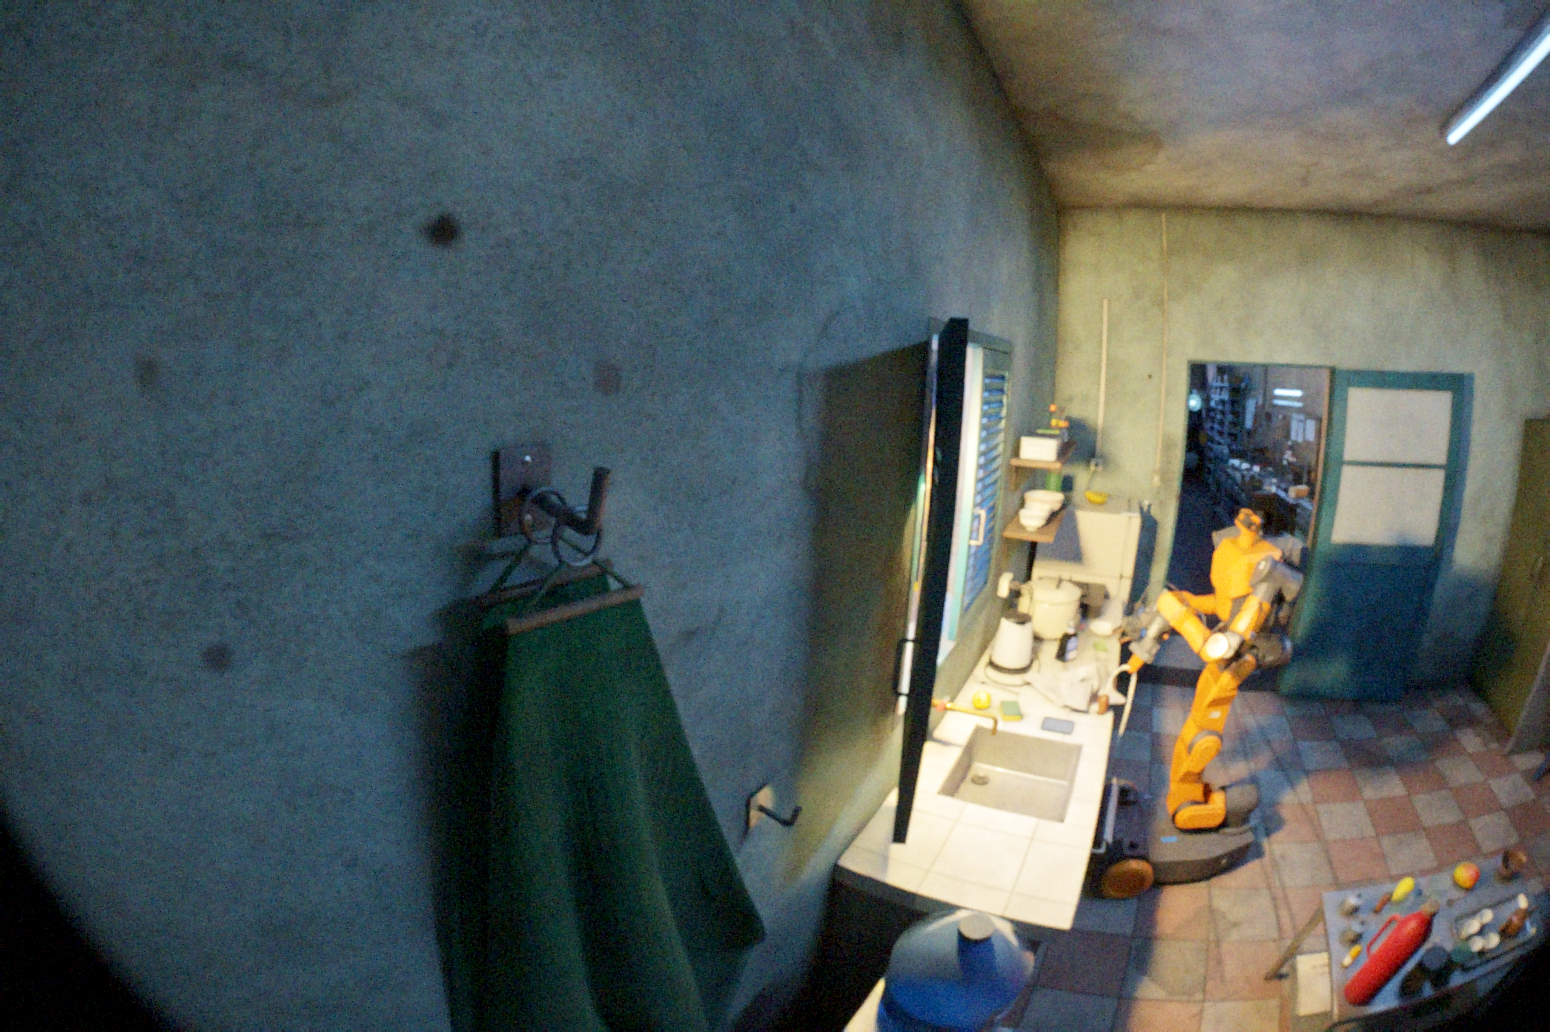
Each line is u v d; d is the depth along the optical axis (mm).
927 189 1194
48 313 103
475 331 377
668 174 544
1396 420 2144
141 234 159
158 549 164
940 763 1361
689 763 471
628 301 510
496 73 368
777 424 731
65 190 105
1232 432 8699
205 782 143
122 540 142
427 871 273
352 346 294
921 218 1164
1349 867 894
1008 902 800
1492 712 1162
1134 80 1705
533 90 400
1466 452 1882
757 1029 691
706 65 579
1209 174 2398
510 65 378
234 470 219
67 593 95
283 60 223
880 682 1098
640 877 362
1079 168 2652
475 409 378
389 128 301
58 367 111
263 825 169
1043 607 2134
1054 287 3181
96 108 113
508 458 397
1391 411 2170
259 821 167
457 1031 204
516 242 404
